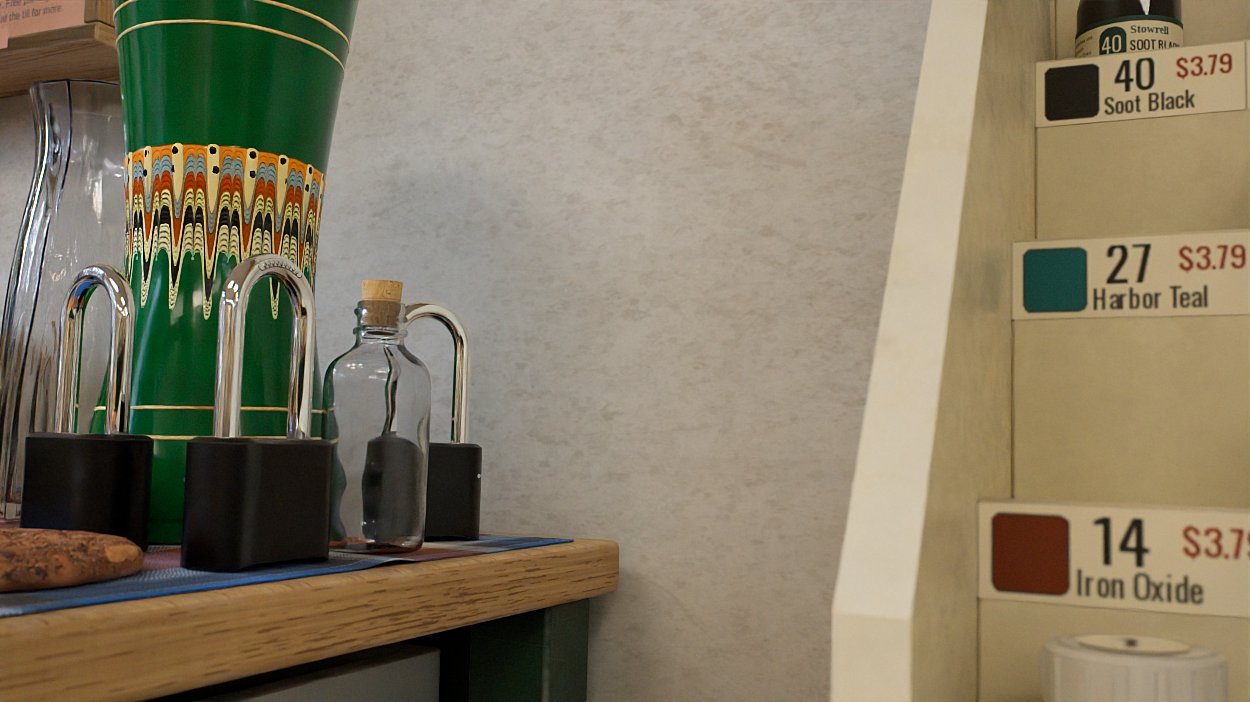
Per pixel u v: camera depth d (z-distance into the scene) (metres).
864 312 0.519
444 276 0.615
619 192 0.576
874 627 0.209
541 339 0.587
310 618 0.347
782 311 0.535
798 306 0.532
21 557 0.302
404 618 0.389
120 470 0.402
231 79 0.471
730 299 0.546
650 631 0.549
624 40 0.582
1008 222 0.333
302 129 0.491
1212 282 0.314
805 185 0.536
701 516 0.543
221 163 0.471
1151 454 0.317
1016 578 0.270
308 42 0.488
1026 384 0.332
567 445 0.576
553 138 0.594
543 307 0.588
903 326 0.246
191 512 0.364
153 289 0.470
